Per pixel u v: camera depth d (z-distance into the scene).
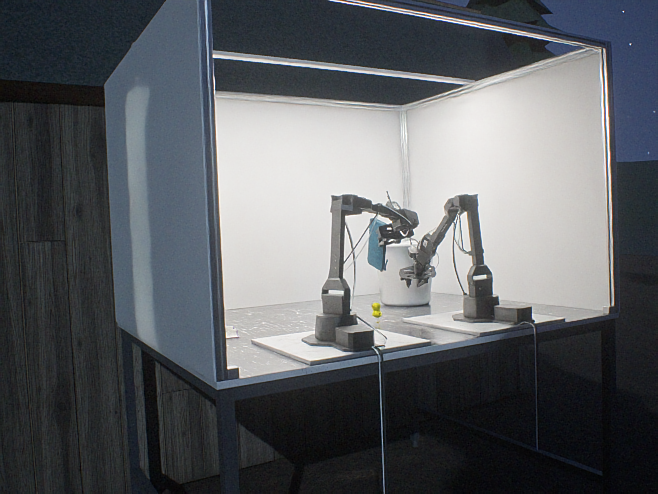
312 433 3.262
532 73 2.501
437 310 2.479
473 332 1.900
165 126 1.695
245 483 2.896
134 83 2.012
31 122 2.518
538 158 2.501
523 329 1.958
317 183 3.020
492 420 3.666
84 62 2.584
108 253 2.692
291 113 2.945
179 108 1.568
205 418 2.936
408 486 2.786
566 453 3.079
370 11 3.791
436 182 3.078
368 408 3.462
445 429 3.547
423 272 2.509
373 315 2.227
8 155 2.471
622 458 2.967
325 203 3.044
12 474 2.480
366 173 3.165
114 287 2.525
